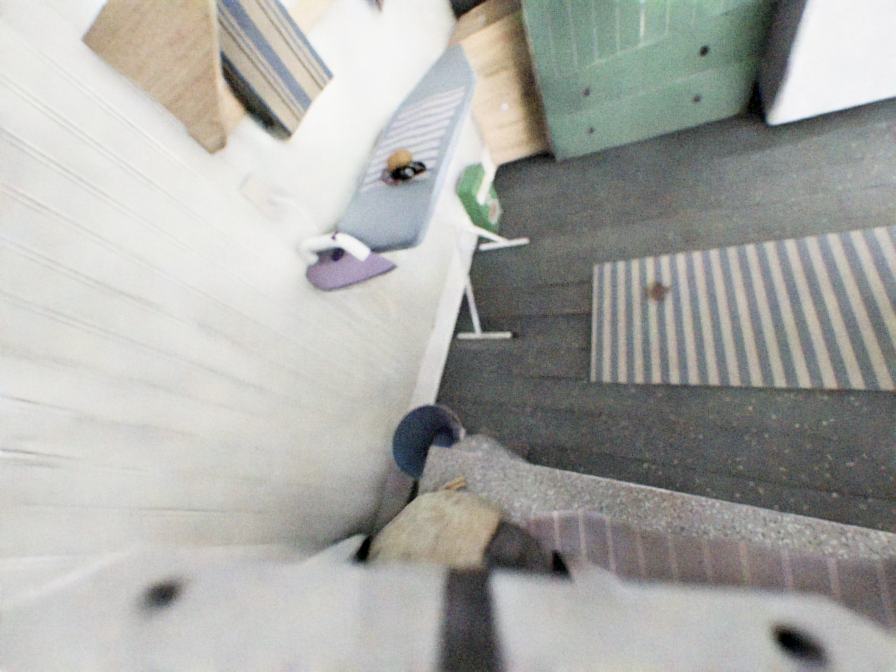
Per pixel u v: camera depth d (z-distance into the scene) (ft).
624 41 4.720
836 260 3.796
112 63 2.065
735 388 3.702
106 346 2.094
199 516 2.556
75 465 1.984
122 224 2.152
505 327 5.453
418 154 3.437
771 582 0.979
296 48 2.811
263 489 2.996
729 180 4.872
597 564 1.179
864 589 0.900
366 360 4.129
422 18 5.106
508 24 5.183
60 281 1.923
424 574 0.202
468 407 5.079
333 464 3.694
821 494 3.034
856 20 3.738
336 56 3.661
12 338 1.777
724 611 0.183
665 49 4.699
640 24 4.524
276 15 2.654
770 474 3.245
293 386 3.248
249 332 2.870
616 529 1.200
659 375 4.069
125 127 2.159
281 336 3.131
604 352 4.503
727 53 4.592
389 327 4.509
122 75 2.143
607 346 4.523
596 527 1.229
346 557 0.360
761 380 3.596
